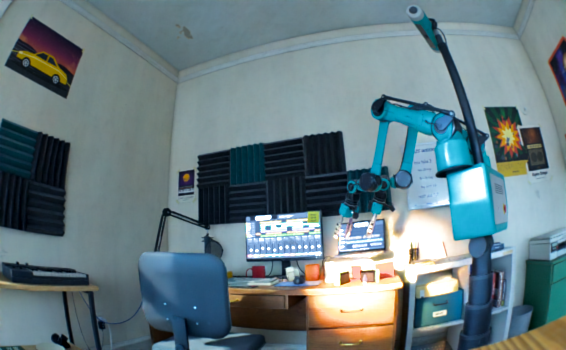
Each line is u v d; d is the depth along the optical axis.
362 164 2.007
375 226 1.797
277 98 2.368
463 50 1.800
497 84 1.633
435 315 1.280
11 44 1.008
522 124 1.493
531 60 1.442
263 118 2.377
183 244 2.427
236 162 2.338
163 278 1.091
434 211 1.739
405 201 1.838
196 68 2.797
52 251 1.358
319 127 2.183
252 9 2.058
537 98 1.421
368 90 2.088
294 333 1.929
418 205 1.753
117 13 1.851
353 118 2.095
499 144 1.583
